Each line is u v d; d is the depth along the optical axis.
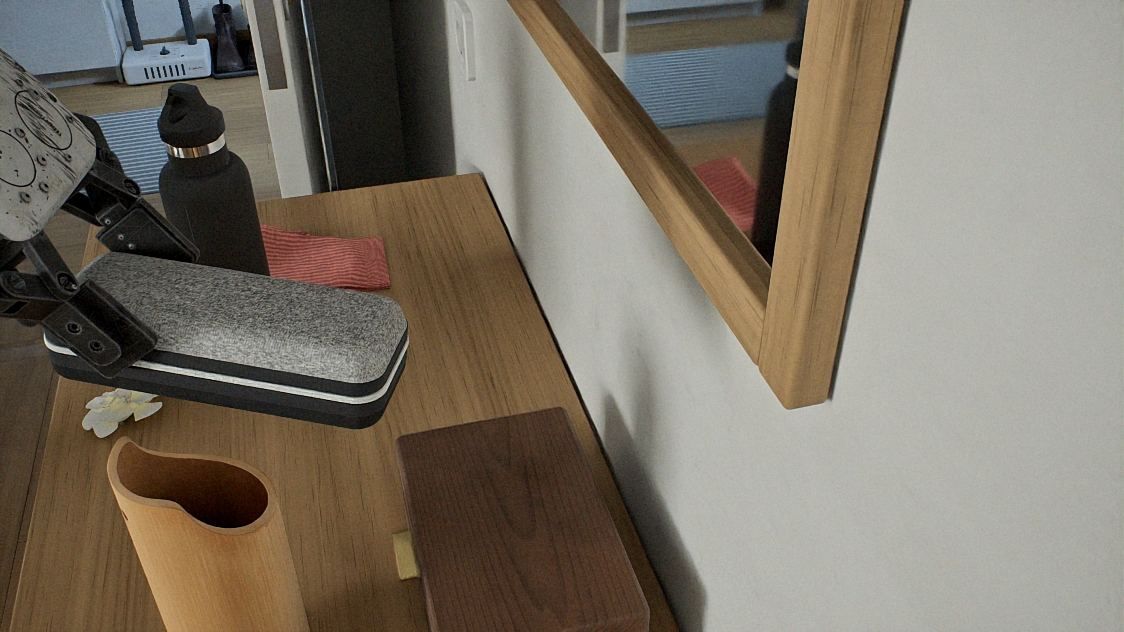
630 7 0.557
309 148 1.410
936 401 0.347
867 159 0.354
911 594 0.384
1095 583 0.282
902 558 0.386
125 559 0.739
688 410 0.610
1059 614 0.300
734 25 0.429
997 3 0.284
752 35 0.413
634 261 0.669
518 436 0.735
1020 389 0.301
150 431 0.851
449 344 0.947
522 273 1.043
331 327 0.456
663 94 0.528
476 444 0.728
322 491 0.795
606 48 0.613
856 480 0.413
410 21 1.728
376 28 2.079
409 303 1.001
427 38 1.540
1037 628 0.311
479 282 1.030
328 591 0.716
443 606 0.613
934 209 0.330
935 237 0.332
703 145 0.485
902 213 0.349
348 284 1.006
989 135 0.297
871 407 0.392
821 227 0.366
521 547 0.651
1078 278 0.270
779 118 0.402
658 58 0.527
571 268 0.850
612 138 0.596
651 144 0.552
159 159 2.971
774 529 0.507
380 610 0.703
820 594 0.465
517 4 0.787
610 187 0.696
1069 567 0.292
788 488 0.482
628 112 0.585
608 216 0.713
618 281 0.715
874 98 0.340
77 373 0.463
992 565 0.330
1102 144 0.254
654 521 0.724
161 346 0.449
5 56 0.447
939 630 0.368
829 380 0.414
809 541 0.468
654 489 0.711
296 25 1.575
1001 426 0.313
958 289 0.324
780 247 0.397
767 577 0.527
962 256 0.319
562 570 0.636
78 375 0.463
